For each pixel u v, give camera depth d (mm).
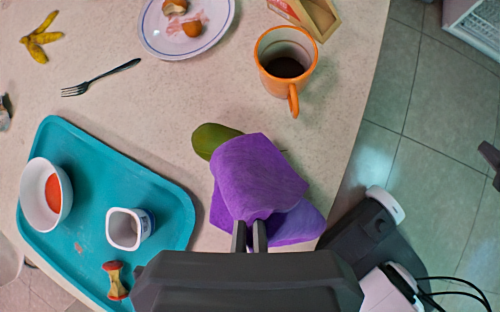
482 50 1022
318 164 384
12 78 481
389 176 1065
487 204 984
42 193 418
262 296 98
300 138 390
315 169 384
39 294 1240
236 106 405
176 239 391
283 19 406
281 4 371
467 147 1021
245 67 408
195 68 417
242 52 410
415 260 866
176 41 420
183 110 414
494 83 1015
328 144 385
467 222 995
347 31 393
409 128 1067
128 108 427
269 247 378
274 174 307
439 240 1010
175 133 413
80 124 438
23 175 379
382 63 1101
